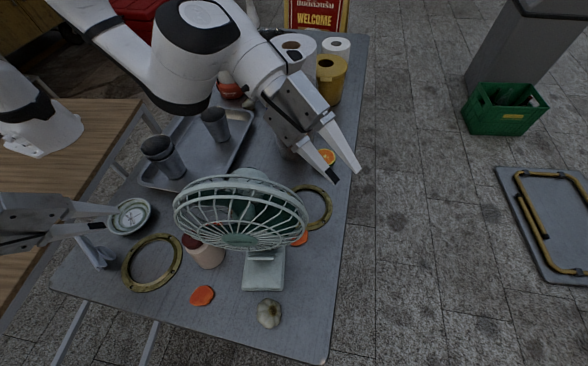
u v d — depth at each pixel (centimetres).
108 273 51.4
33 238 41.1
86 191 66.8
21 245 40.5
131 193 62.9
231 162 63.9
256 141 72.0
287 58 40.8
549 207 136.3
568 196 139.8
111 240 55.6
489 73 175.8
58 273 51.8
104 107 84.4
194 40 31.0
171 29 30.2
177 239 54.9
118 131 77.2
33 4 217.6
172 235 55.5
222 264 51.7
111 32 37.1
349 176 63.7
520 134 168.4
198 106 41.4
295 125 41.0
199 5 32.5
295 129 42.1
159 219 58.3
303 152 45.1
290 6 160.4
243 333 44.5
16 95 61.5
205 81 36.8
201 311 46.7
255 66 37.6
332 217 57.1
